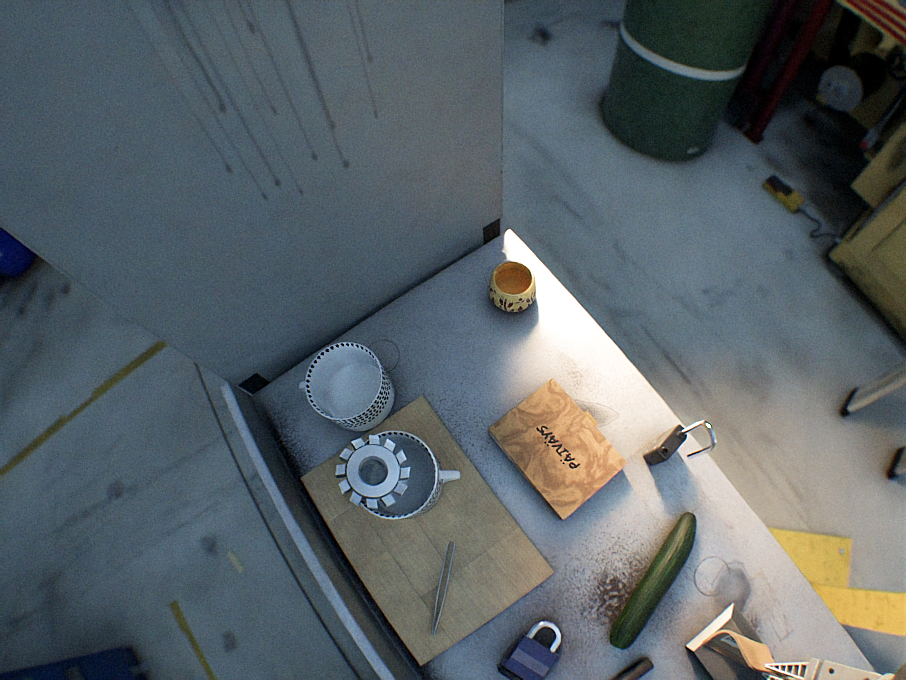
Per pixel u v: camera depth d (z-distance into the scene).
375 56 0.364
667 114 1.711
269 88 0.325
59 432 1.452
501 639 0.489
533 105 2.102
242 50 0.284
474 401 0.621
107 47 0.214
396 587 0.514
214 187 0.362
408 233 0.608
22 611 1.123
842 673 0.305
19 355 1.610
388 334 0.666
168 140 0.298
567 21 2.468
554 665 0.473
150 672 1.089
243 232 0.424
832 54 1.465
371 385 0.626
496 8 0.393
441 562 0.528
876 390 1.239
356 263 0.587
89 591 1.192
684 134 1.788
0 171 0.212
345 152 0.433
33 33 0.172
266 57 0.301
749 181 1.888
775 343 1.549
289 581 1.255
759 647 0.426
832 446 1.371
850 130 2.085
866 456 1.344
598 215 1.804
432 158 0.521
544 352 0.648
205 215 0.377
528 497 0.565
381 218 0.549
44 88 0.200
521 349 0.651
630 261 1.709
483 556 0.530
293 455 0.592
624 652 0.475
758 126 1.927
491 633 0.493
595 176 1.894
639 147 1.939
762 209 1.817
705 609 0.490
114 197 0.298
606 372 0.632
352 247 0.557
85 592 1.189
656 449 0.529
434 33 0.379
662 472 0.570
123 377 1.555
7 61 0.171
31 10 0.161
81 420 1.476
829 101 1.580
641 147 1.932
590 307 1.631
